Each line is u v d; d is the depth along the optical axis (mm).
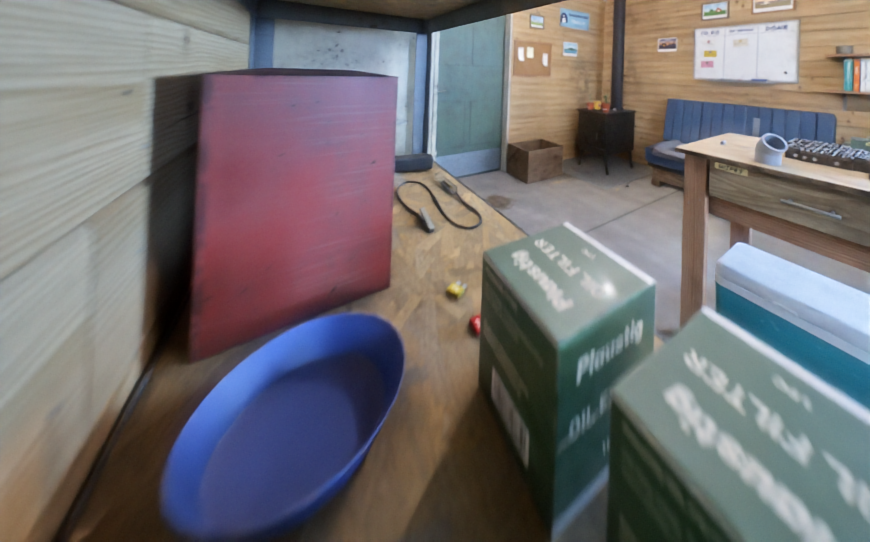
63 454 161
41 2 136
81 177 165
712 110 3132
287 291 283
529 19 3599
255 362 225
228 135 257
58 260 152
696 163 1252
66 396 161
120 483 176
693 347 160
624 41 4180
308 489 174
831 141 2397
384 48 860
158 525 160
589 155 4225
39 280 141
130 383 224
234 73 276
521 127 3546
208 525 158
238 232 262
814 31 2613
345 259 312
